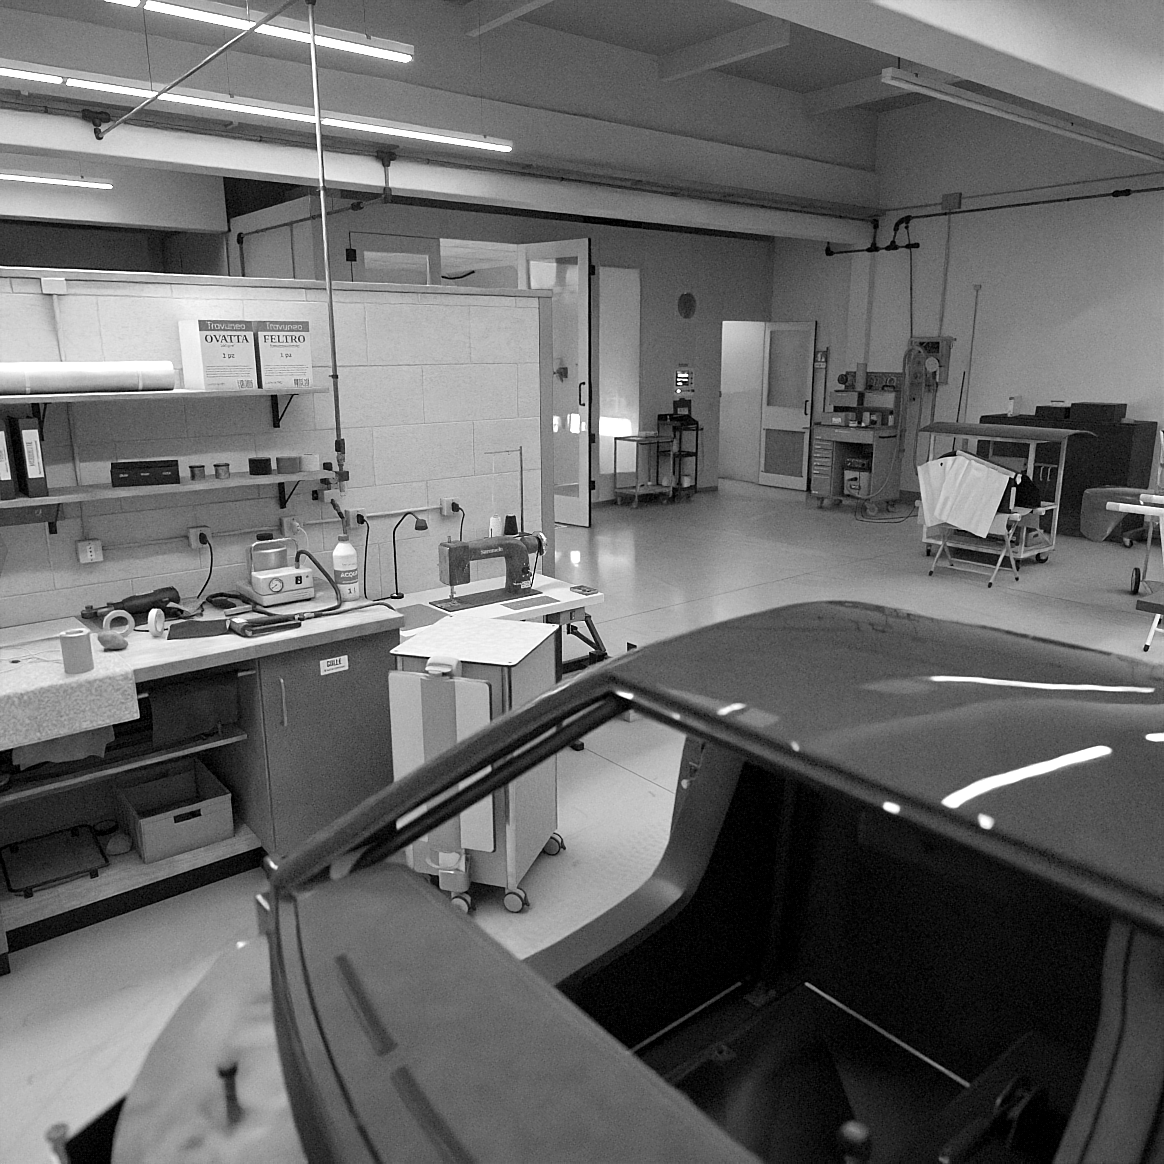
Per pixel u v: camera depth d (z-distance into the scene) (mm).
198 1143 1110
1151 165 8673
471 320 4146
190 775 3614
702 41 8160
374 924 1367
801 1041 2012
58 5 5660
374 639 3321
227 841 3326
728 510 10716
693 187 8817
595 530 9574
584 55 8072
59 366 3041
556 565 8050
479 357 4206
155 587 3506
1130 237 8899
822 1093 1872
